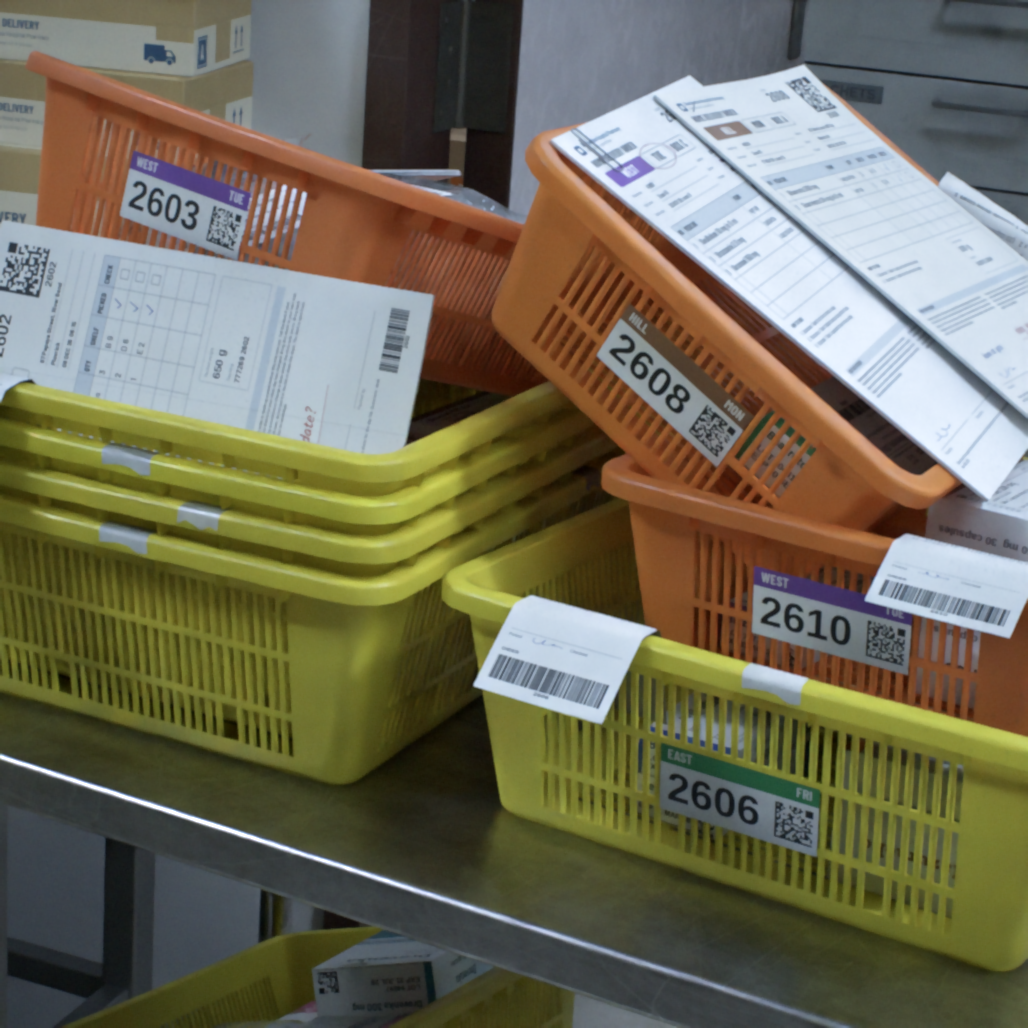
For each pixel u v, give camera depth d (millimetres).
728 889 954
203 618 1015
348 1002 1312
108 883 1882
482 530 1040
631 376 979
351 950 1365
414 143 1755
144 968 1912
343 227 1026
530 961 916
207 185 1061
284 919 1553
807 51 4550
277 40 1761
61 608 1057
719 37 2308
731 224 1002
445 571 1005
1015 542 950
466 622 1079
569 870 961
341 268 1031
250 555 984
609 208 953
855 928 929
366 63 1737
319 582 964
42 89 1633
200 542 997
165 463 986
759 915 934
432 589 1026
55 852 2053
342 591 961
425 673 1054
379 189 1008
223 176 1182
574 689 912
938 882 935
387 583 964
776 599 965
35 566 1051
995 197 4483
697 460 976
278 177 1040
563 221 970
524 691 919
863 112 4539
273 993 1456
